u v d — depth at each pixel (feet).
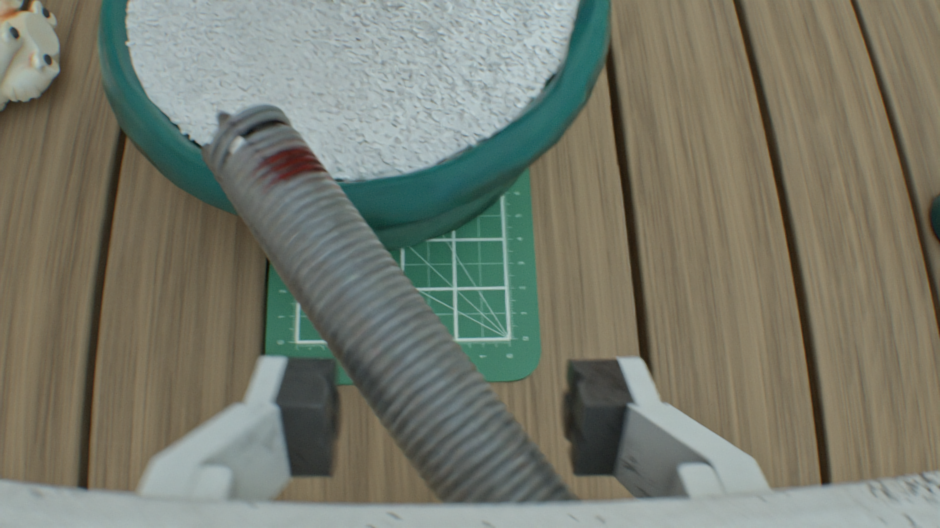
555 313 1.095
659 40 1.282
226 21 0.842
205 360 1.034
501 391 1.050
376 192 0.781
